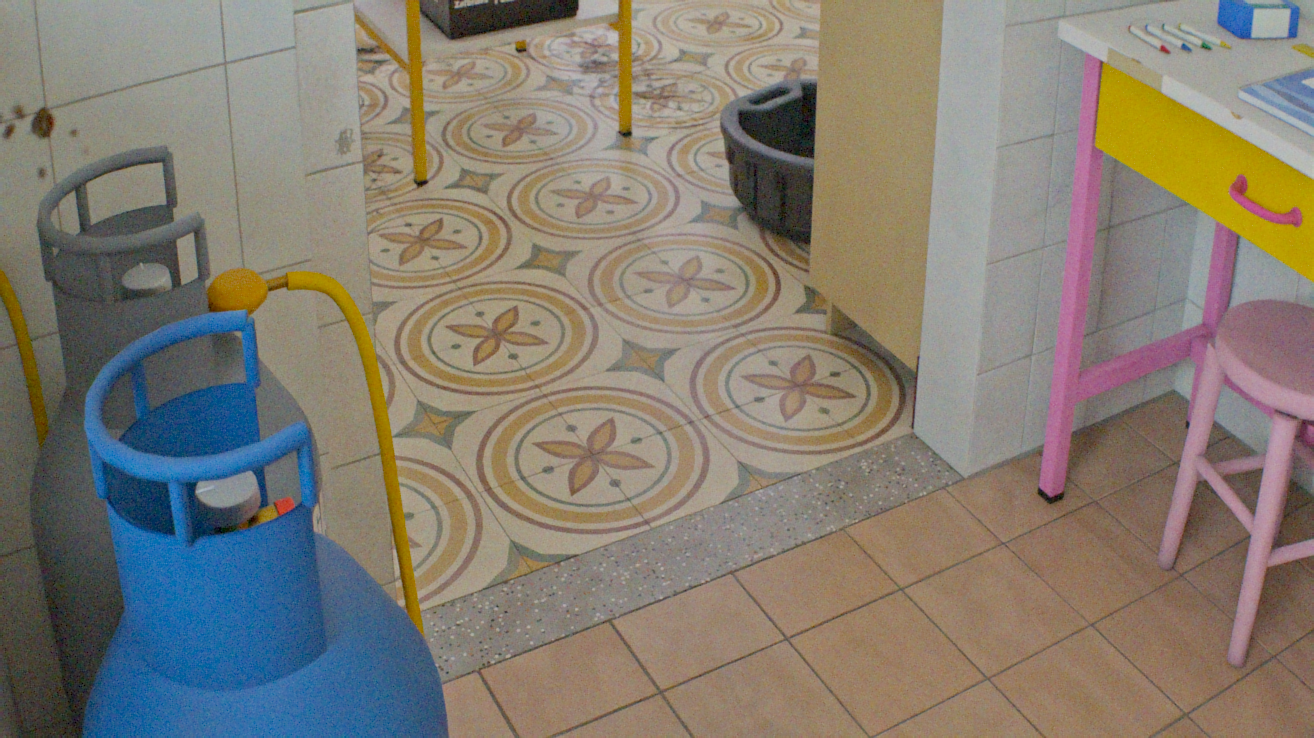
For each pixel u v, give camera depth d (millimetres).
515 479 2256
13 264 1398
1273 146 1634
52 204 1243
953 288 2200
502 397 2448
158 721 981
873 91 2344
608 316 2676
